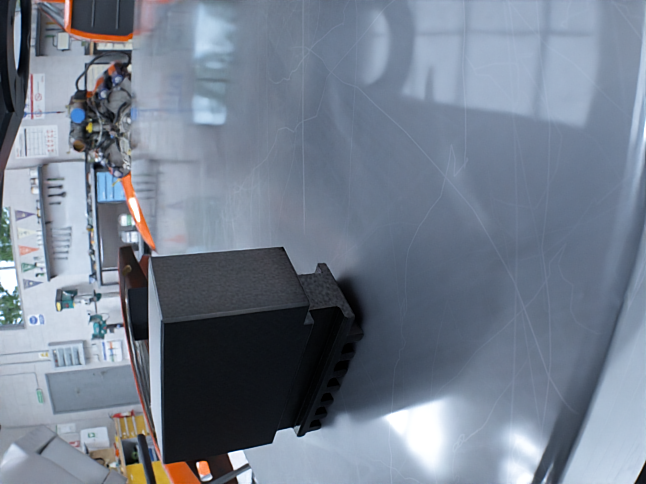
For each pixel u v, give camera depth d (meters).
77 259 7.774
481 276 0.088
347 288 0.136
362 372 0.131
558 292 0.072
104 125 2.674
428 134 0.099
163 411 0.119
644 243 0.062
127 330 1.449
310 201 0.154
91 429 8.344
